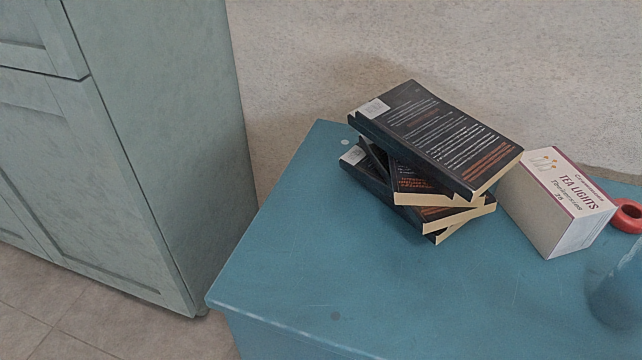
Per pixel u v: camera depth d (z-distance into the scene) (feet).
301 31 2.173
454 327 1.401
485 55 1.911
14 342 2.868
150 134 1.846
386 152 1.776
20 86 1.570
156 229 2.067
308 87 2.407
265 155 2.945
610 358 1.299
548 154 1.694
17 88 1.587
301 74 2.361
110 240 2.350
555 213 1.497
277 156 2.907
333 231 1.731
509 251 1.640
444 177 1.408
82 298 3.154
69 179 2.014
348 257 1.630
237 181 2.843
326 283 1.542
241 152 2.796
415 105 1.658
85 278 3.293
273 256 1.637
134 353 2.828
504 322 1.410
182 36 1.895
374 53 2.111
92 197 2.054
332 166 2.043
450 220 1.540
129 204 1.899
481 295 1.493
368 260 1.619
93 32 1.410
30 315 3.038
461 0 1.784
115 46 1.524
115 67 1.550
